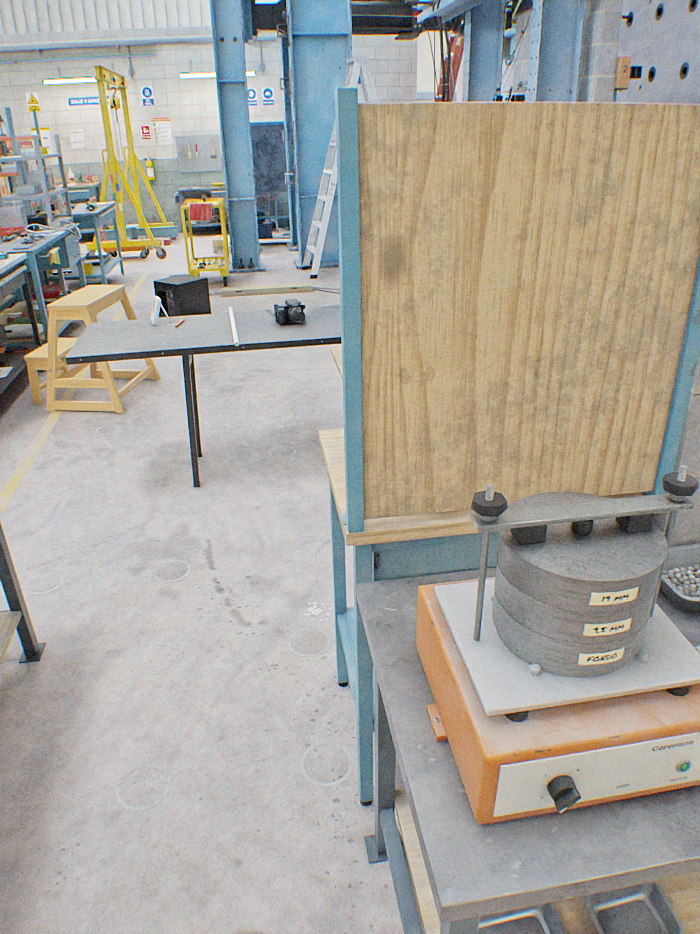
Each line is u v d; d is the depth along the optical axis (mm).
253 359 5017
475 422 1233
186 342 2916
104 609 2437
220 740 1900
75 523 2978
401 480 1266
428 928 1241
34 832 1640
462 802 855
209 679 2116
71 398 4387
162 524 2958
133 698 2048
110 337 3025
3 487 3299
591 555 801
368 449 1226
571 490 1334
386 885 1513
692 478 836
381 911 1460
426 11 5942
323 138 7650
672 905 1257
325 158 7752
